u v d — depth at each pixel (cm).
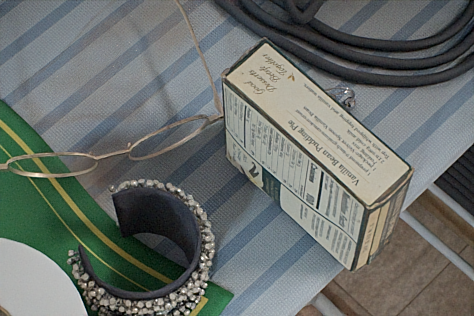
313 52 61.8
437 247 138.7
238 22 62.7
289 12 61.4
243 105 51.0
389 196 48.2
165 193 52.9
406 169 48.5
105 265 56.3
